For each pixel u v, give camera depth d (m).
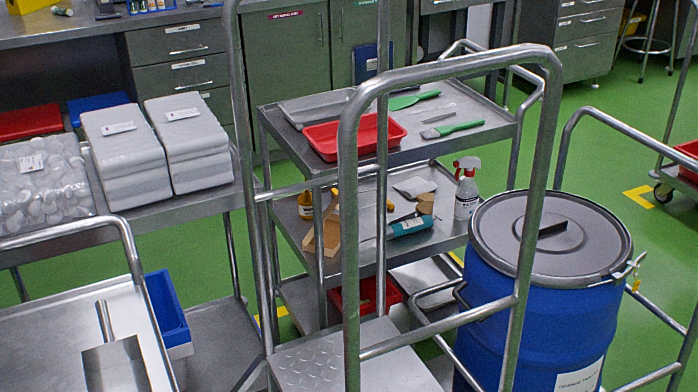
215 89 3.072
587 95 4.131
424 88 2.127
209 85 3.049
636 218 2.978
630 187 3.202
